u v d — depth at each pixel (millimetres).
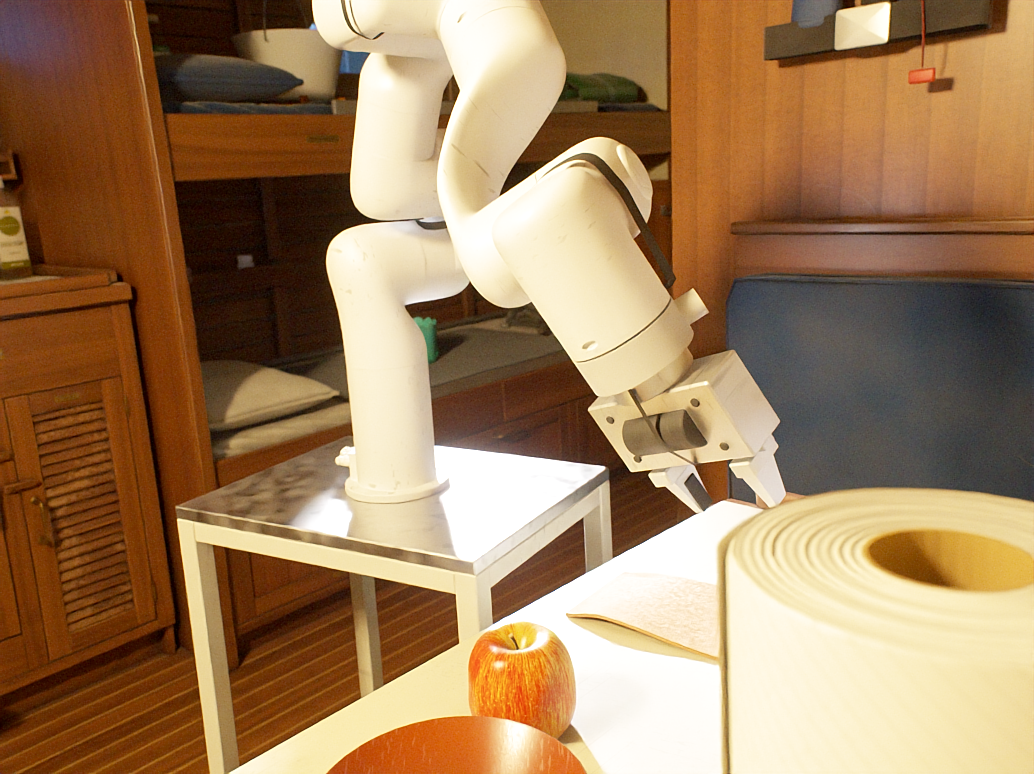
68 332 2068
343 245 1058
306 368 2990
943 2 1278
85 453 2127
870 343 1404
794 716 256
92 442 2145
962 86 1334
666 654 756
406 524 1038
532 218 567
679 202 1670
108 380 2141
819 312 1445
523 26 719
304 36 2553
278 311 3067
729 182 1597
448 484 1156
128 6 1920
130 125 2019
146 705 2145
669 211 3397
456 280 1125
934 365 1350
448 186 699
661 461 652
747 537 301
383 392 1091
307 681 2190
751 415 596
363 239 1057
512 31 715
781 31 1429
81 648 2175
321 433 2372
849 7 1414
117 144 2074
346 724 689
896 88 1391
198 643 1180
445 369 2856
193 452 2142
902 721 234
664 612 804
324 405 2530
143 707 2138
